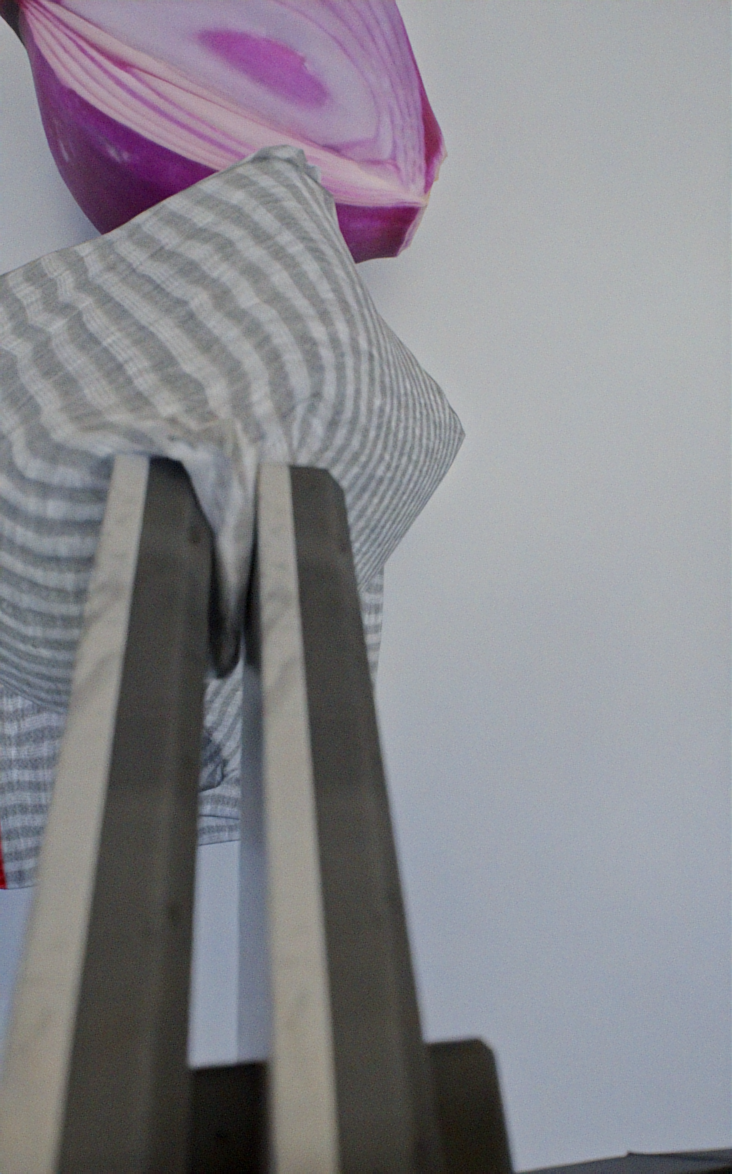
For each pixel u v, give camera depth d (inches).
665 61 7.88
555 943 8.70
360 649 2.27
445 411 5.58
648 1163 2.63
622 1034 9.15
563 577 8.20
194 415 2.81
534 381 7.83
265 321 3.10
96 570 2.21
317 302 3.30
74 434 2.75
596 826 8.69
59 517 2.86
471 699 8.03
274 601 2.28
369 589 7.03
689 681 8.86
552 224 7.70
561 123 7.61
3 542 3.12
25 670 3.88
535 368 7.82
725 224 8.31
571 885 8.68
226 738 5.52
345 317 3.43
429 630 7.79
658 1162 2.62
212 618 2.87
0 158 6.18
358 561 5.09
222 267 3.39
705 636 8.86
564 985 8.81
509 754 8.24
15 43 6.12
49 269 4.06
